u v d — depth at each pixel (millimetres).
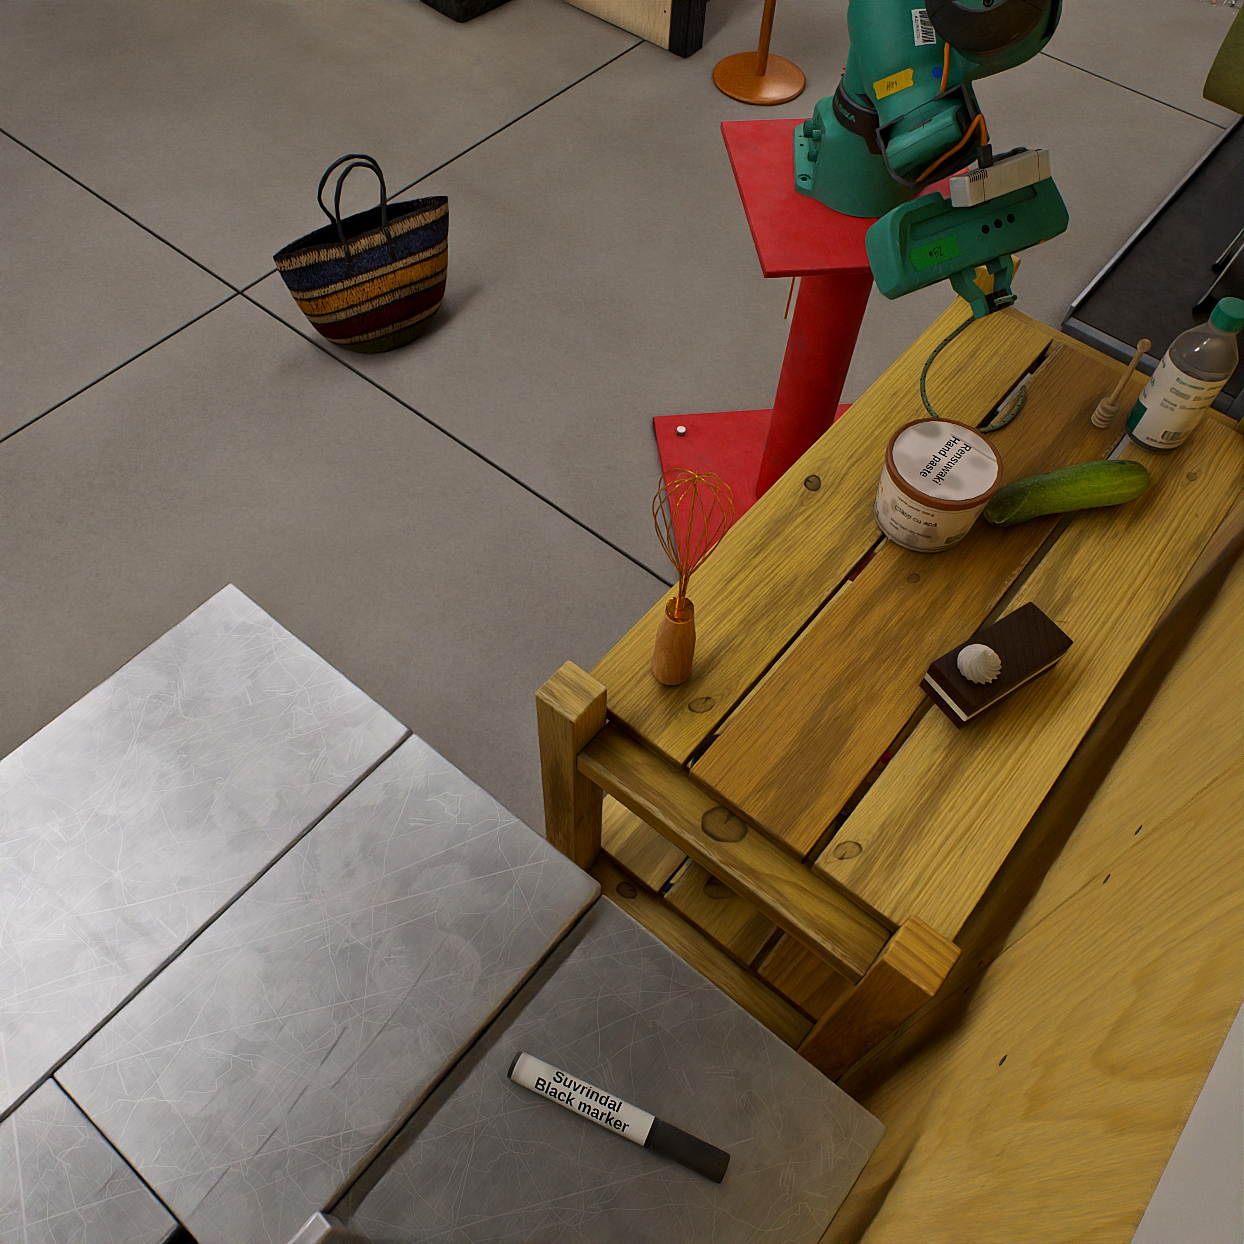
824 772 867
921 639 942
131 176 2479
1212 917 400
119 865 674
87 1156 584
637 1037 643
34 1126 591
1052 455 1072
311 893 669
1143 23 3056
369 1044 621
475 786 714
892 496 960
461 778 717
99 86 2675
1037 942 704
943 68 931
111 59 2744
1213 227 2478
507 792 1662
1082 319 2280
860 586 972
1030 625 905
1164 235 2454
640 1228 587
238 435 2049
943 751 882
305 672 757
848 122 1333
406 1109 604
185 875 673
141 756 716
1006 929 874
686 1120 619
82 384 2107
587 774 903
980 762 877
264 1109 600
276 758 720
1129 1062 380
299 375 2145
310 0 2943
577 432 2089
